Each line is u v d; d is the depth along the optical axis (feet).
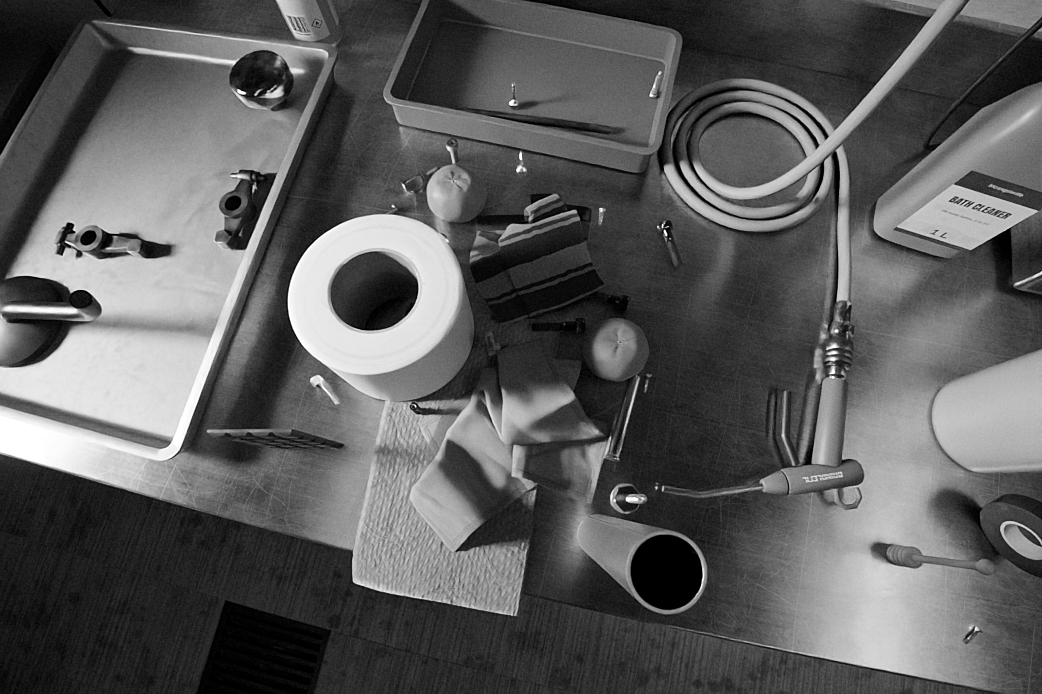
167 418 1.712
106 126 2.039
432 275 1.460
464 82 2.053
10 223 1.919
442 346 1.439
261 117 2.029
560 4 2.045
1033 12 1.659
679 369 1.739
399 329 1.412
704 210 1.856
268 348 1.785
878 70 1.983
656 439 1.680
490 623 4.227
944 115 1.758
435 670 4.138
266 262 1.872
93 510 4.513
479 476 1.637
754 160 1.950
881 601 1.533
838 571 1.560
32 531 4.469
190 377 1.749
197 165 1.976
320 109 2.007
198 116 2.039
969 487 1.616
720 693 4.050
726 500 1.625
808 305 1.792
